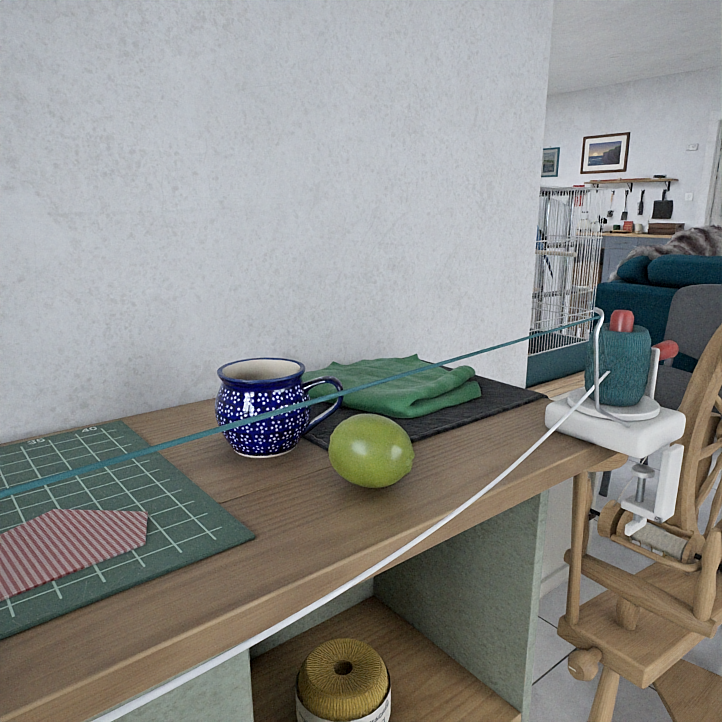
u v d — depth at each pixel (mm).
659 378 2183
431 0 830
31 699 279
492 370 1094
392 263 884
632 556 1891
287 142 734
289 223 759
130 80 607
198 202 678
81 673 294
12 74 543
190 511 445
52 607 338
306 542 409
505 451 561
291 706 756
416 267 917
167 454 555
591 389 531
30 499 463
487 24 907
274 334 779
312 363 828
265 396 521
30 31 545
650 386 619
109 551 390
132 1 593
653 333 3530
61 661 302
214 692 404
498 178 995
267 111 708
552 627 1573
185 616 335
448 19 856
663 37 5103
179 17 624
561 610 1639
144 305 663
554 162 7808
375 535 417
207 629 330
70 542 401
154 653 311
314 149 760
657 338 3515
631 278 3665
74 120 582
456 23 867
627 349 552
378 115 813
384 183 843
